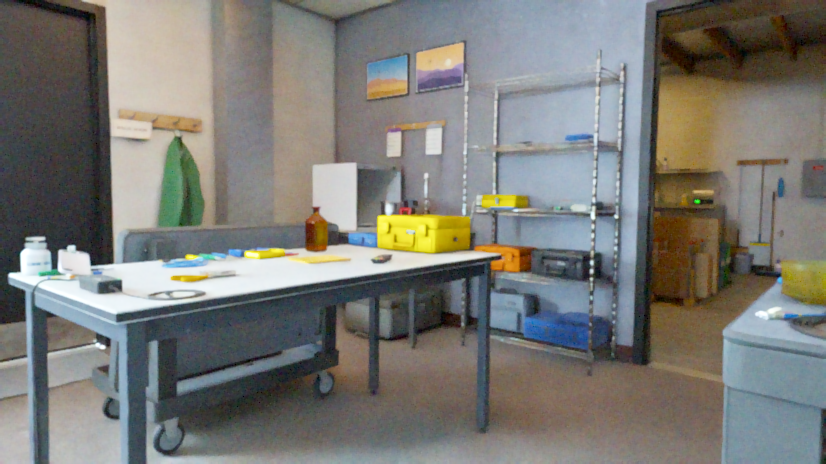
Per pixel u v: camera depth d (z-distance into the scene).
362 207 4.556
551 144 3.164
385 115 4.429
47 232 3.240
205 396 2.080
